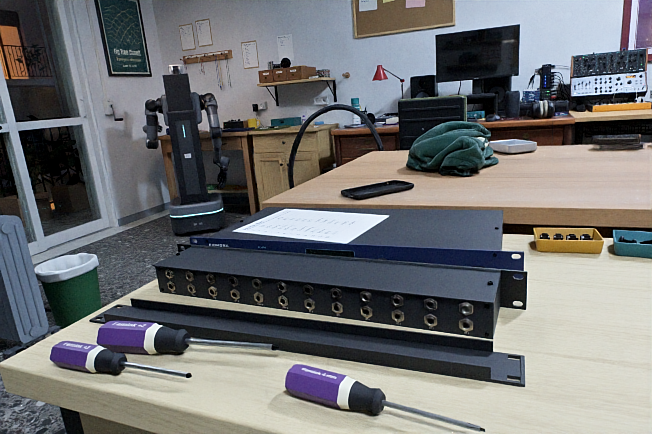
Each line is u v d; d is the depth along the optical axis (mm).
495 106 3049
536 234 699
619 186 825
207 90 4430
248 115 4327
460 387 375
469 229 649
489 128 2790
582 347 416
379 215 757
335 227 709
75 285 2154
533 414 338
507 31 2979
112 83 4013
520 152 1285
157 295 613
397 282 490
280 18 3952
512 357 408
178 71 3556
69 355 441
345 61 3831
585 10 3101
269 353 449
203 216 3600
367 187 968
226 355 452
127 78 4162
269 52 4075
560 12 3159
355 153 3175
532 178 952
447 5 3411
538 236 699
